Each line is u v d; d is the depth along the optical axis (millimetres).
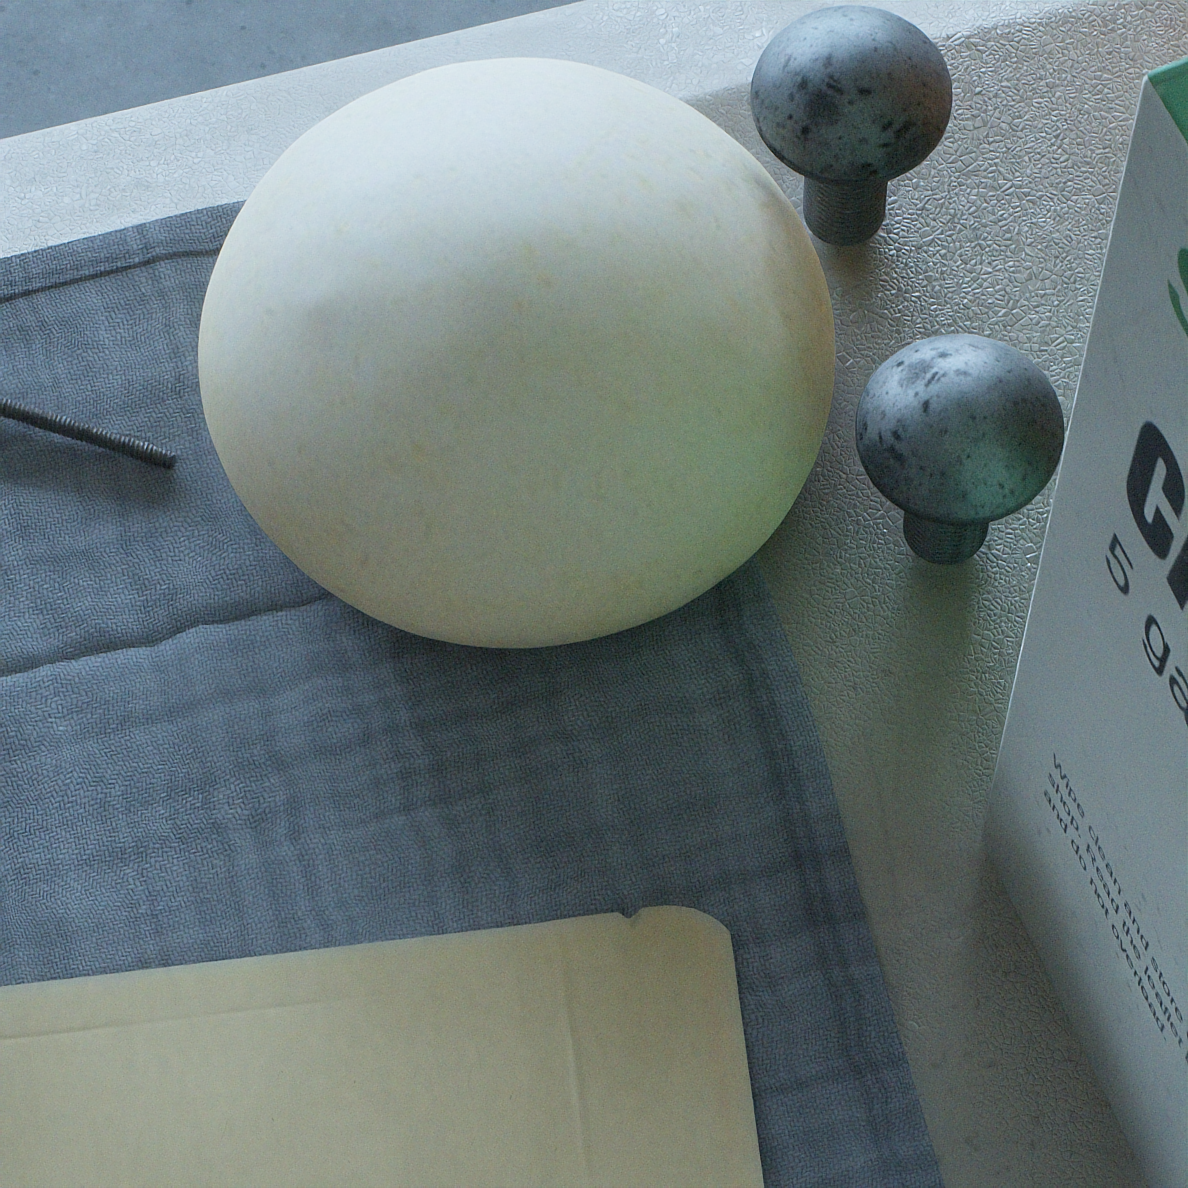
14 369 541
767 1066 506
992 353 492
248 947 512
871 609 529
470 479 489
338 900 514
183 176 558
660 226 492
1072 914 482
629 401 488
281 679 525
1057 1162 502
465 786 520
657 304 489
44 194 559
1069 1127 504
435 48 573
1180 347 338
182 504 534
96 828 518
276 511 505
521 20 576
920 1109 504
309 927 513
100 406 539
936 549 522
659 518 495
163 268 546
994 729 522
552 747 521
